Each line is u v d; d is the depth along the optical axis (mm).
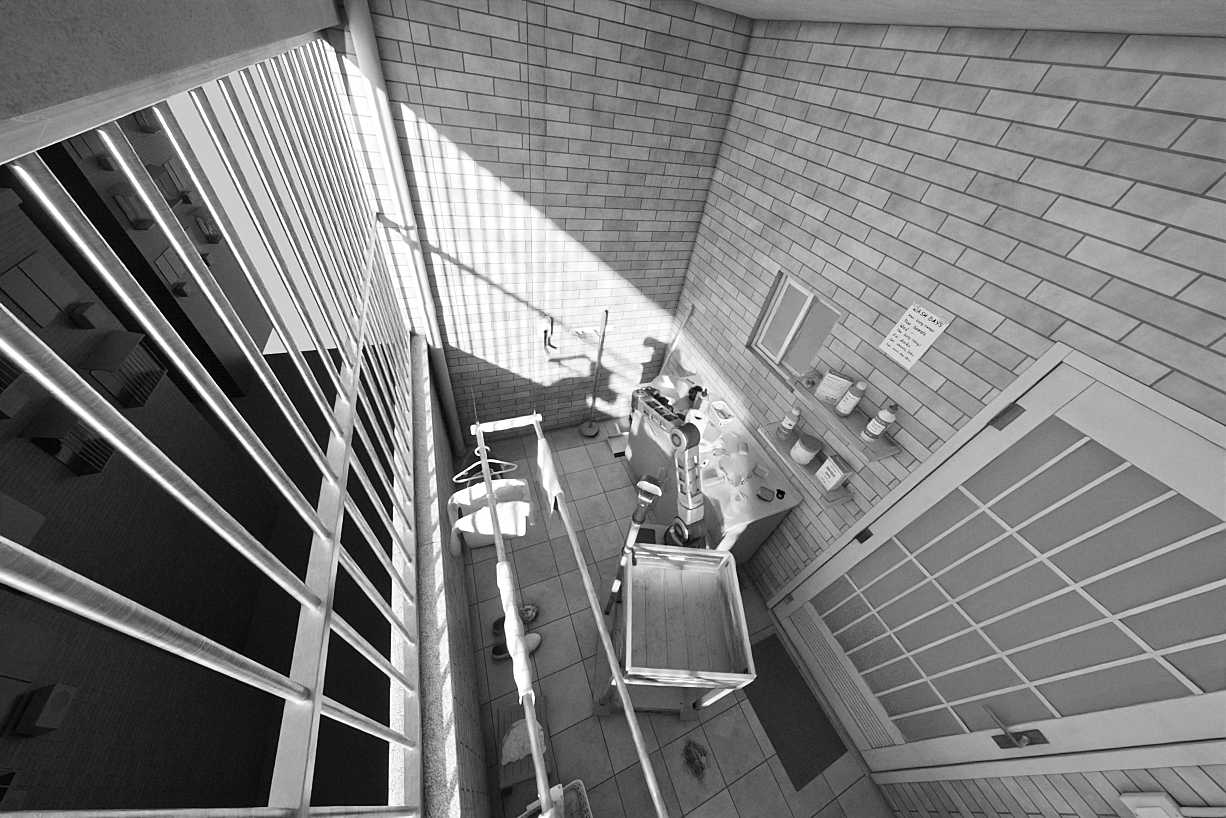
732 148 2127
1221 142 817
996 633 1358
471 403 2785
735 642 1486
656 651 1473
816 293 1785
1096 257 999
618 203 2204
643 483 1328
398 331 1889
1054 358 1098
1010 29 1075
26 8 231
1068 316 1062
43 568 249
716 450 2282
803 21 1629
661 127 2018
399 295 2081
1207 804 977
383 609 937
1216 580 921
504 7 1501
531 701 1007
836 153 1590
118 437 323
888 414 1457
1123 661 1078
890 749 1826
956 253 1271
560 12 1572
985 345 1240
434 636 1186
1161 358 931
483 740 1813
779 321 2103
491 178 1876
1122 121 928
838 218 1628
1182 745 998
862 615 1861
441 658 1148
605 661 2009
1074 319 1052
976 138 1179
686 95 1961
